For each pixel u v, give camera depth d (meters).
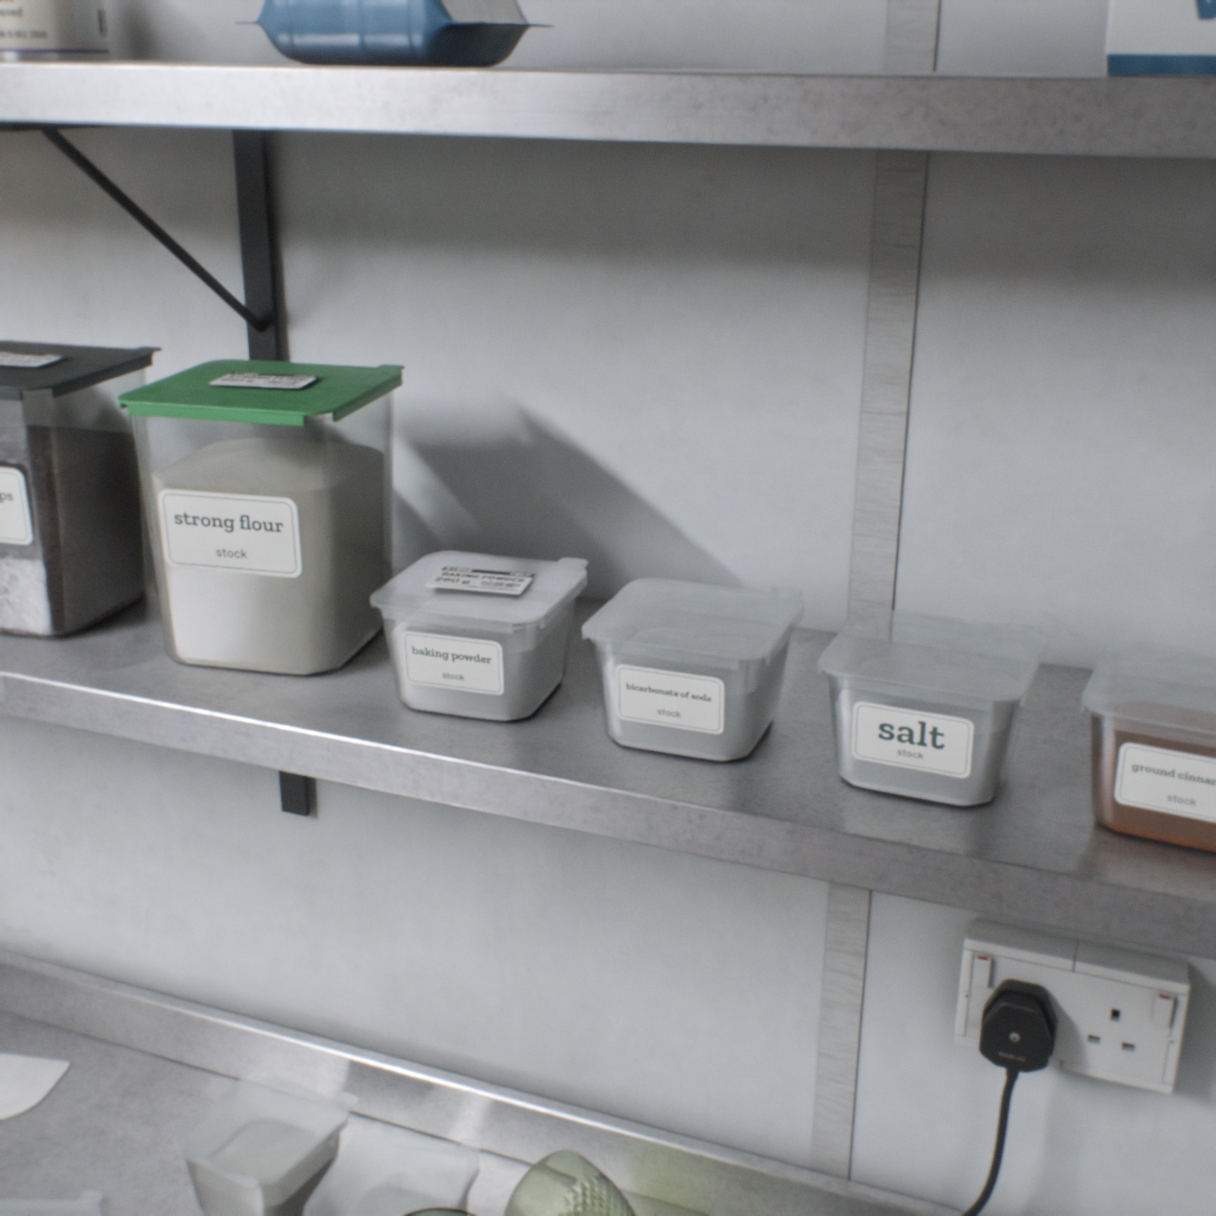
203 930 1.355
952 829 0.768
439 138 1.031
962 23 0.886
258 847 1.298
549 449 1.074
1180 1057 1.040
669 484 1.048
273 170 1.087
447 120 0.723
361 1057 1.298
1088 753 0.854
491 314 1.058
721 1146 1.196
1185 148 0.609
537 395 1.065
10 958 1.434
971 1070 1.105
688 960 1.168
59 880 1.404
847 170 0.937
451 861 1.224
